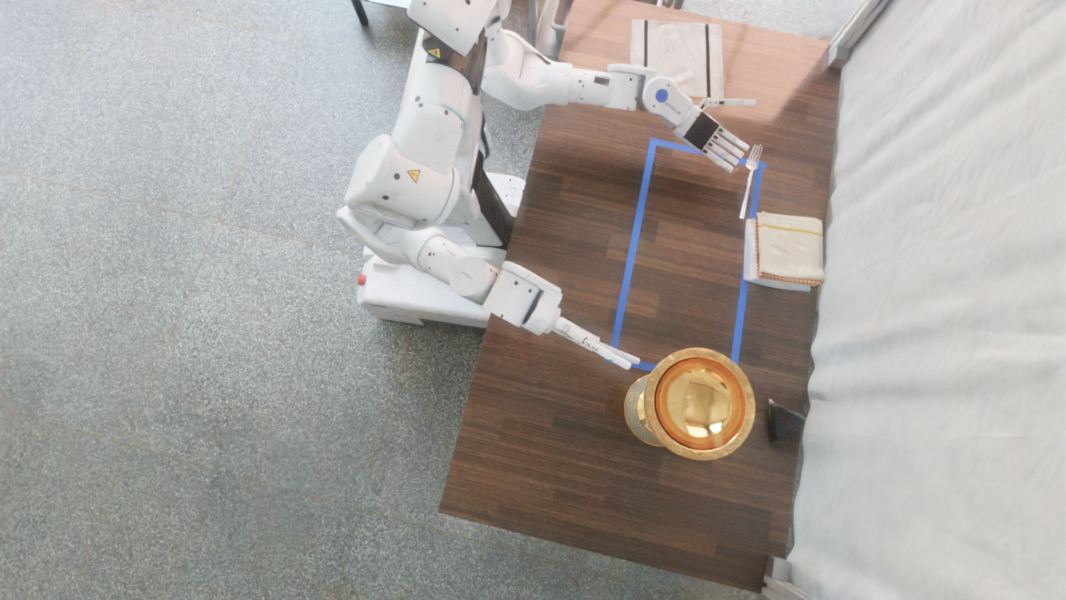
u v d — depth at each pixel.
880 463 0.921
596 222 1.325
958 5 0.982
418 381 2.042
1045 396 0.641
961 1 0.977
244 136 2.288
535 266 1.297
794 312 1.272
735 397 0.944
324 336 2.082
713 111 1.400
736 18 2.439
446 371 2.052
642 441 1.201
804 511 1.123
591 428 1.207
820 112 1.401
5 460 1.965
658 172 1.357
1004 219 0.766
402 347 2.073
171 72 2.364
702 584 1.876
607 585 1.875
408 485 1.953
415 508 1.934
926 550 0.769
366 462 1.971
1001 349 0.721
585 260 1.301
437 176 0.835
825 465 1.097
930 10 1.086
